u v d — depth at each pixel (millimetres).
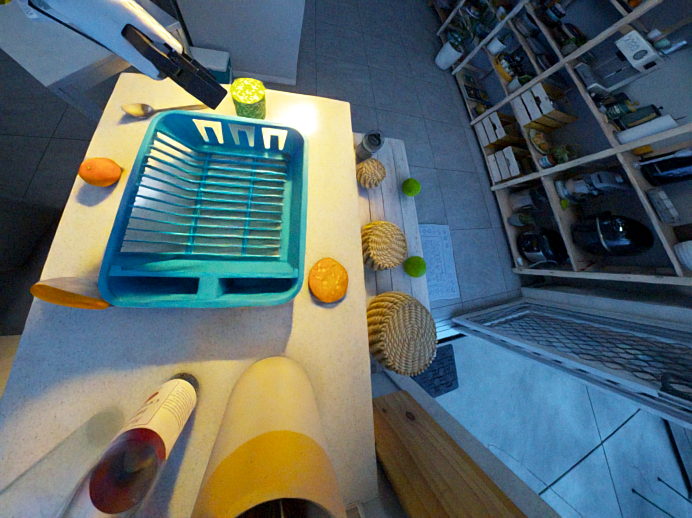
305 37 1920
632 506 1277
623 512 1242
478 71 2412
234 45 1295
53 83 394
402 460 351
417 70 2262
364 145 634
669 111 1138
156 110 429
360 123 1734
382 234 538
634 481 1353
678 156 931
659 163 1056
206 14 1091
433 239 1555
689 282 846
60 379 257
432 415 472
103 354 282
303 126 526
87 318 290
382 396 532
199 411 292
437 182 1767
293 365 331
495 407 1257
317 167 498
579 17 1570
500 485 305
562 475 1219
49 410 243
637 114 1176
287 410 221
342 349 382
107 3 142
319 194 477
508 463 1154
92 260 316
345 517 144
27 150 996
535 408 1332
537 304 1461
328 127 547
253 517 177
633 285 1257
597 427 1431
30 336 262
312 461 169
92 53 439
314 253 430
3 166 940
